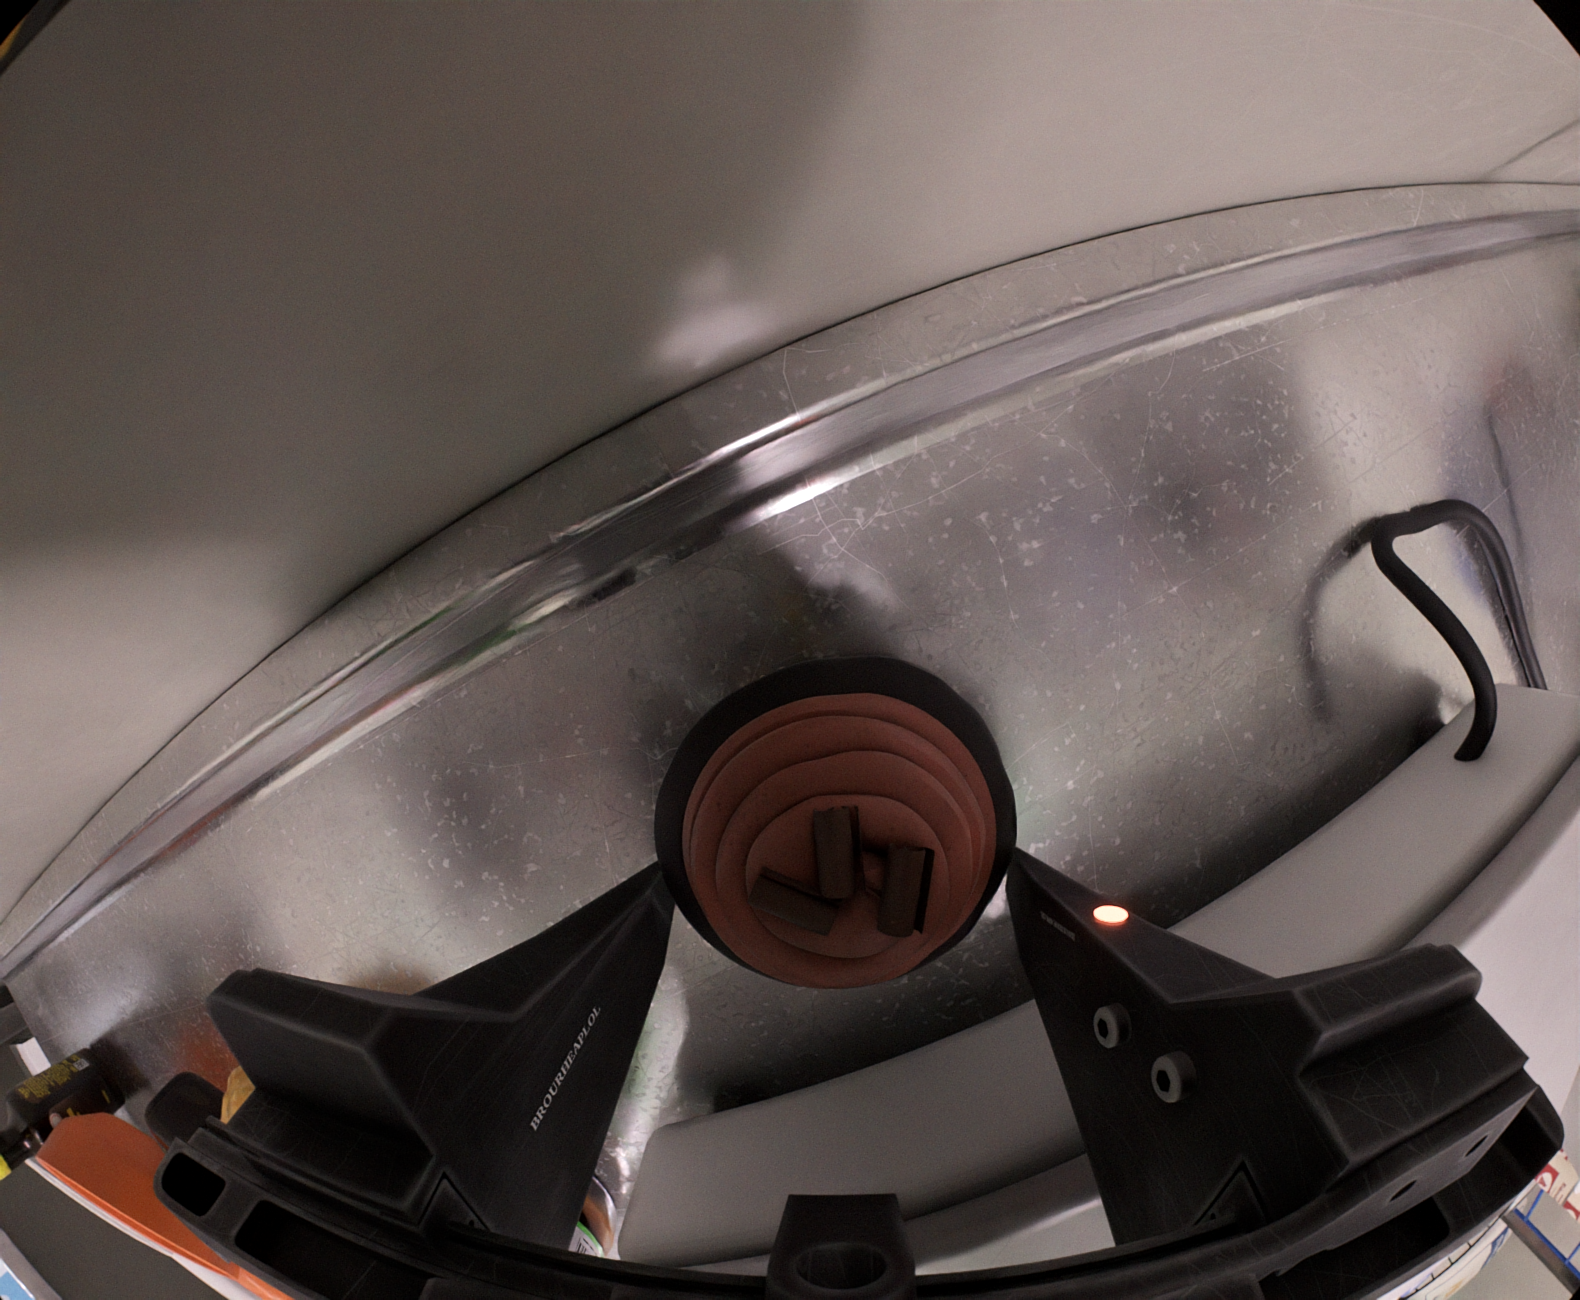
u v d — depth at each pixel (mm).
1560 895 67
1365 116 52
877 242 74
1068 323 97
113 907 165
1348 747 140
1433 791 107
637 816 148
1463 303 119
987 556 139
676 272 64
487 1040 61
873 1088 129
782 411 98
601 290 61
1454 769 107
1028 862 108
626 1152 161
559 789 148
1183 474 134
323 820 153
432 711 148
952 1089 118
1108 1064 72
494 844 151
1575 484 122
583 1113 78
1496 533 121
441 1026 54
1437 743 119
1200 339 130
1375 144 63
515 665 145
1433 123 51
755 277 72
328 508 73
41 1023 189
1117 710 141
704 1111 158
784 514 139
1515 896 67
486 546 102
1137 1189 60
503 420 79
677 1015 154
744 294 76
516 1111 63
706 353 89
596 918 94
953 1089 118
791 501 139
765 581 141
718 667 144
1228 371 130
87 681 62
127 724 86
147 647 69
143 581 55
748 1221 101
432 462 79
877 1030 153
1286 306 126
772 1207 103
